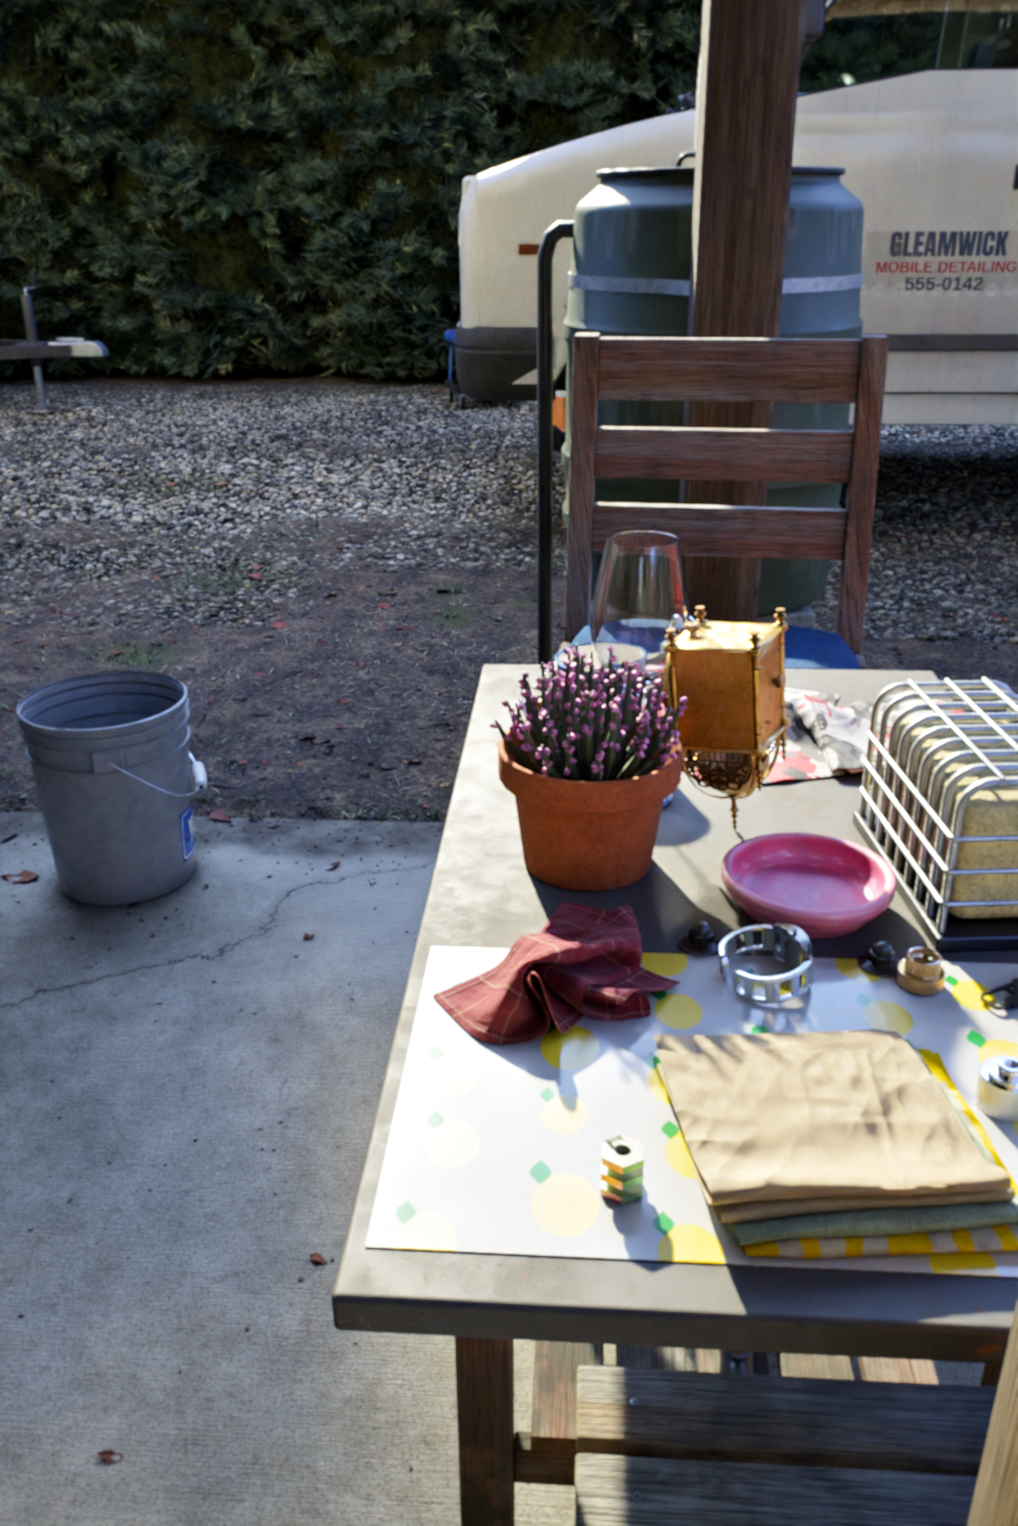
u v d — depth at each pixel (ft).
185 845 6.910
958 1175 2.035
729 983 2.709
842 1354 1.915
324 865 7.162
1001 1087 2.276
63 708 6.977
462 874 3.167
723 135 6.270
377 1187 2.158
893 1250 1.986
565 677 3.070
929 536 14.121
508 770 3.007
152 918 6.643
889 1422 2.795
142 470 18.206
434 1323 1.948
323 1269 4.436
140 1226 4.630
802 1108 2.248
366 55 24.593
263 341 27.534
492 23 24.034
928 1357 1.905
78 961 6.269
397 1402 3.938
